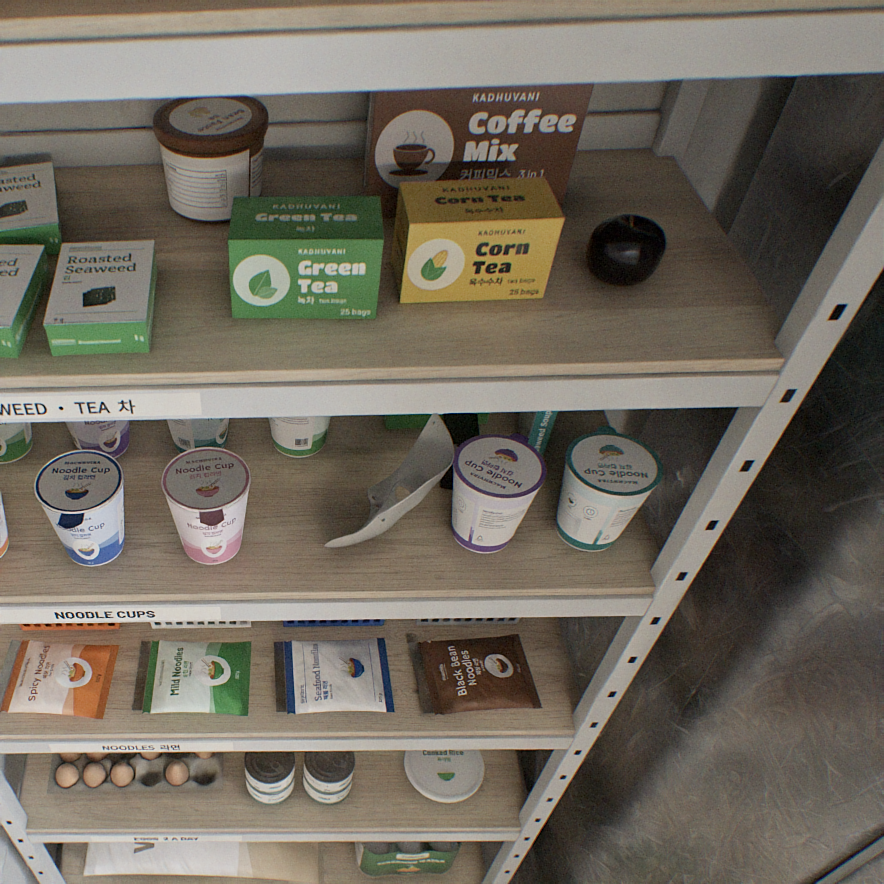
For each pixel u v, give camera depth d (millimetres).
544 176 799
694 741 1025
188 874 1718
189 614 950
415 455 962
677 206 831
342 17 496
